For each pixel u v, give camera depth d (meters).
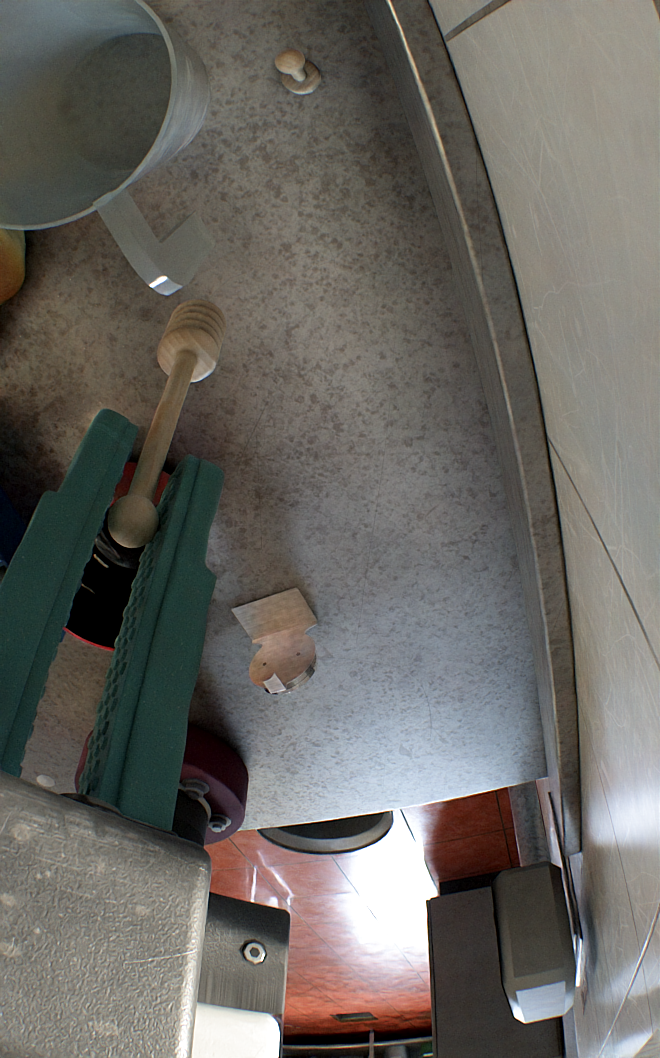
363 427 0.438
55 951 0.058
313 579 0.509
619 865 0.336
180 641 0.134
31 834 0.065
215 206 0.356
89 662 0.568
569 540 0.339
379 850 2.414
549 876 0.570
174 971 0.064
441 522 0.478
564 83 0.122
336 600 0.520
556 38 0.111
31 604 0.118
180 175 0.344
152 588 0.139
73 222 0.358
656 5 0.065
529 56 0.135
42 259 0.371
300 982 3.493
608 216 0.135
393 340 0.404
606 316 0.166
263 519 0.480
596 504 0.250
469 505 0.470
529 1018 0.571
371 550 0.493
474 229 0.271
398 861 2.470
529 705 0.589
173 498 0.161
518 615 0.527
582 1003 0.728
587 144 0.127
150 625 0.133
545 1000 0.523
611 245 0.141
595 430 0.220
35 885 0.062
